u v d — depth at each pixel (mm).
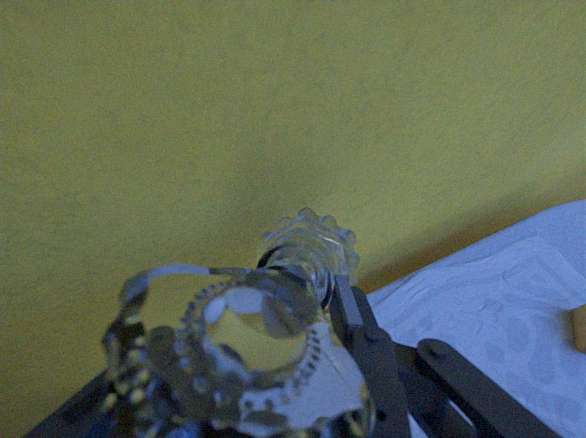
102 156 135
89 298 210
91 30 100
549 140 348
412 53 165
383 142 216
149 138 138
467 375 77
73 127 121
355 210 277
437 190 322
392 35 151
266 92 146
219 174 173
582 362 308
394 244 397
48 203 142
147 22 105
